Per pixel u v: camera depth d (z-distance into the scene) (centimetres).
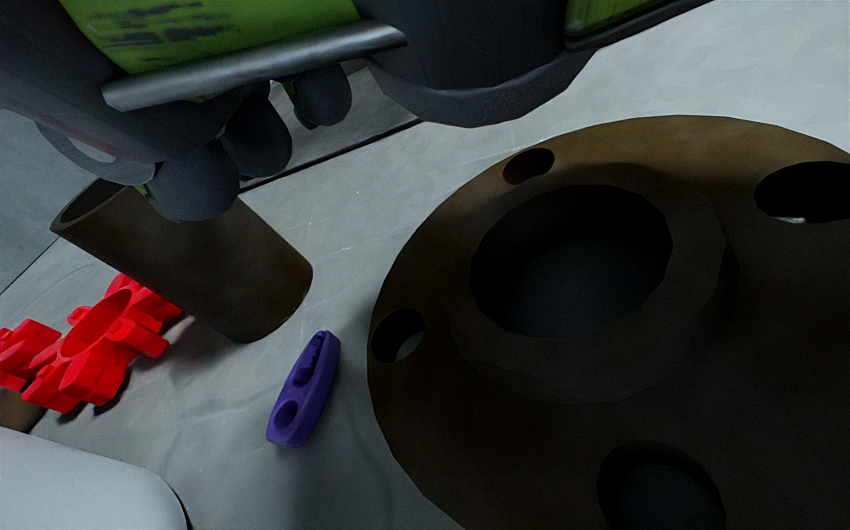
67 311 31.5
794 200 11.1
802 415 7.4
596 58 19.9
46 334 27.3
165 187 6.9
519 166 16.1
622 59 18.9
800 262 8.9
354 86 33.0
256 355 17.9
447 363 11.3
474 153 19.8
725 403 8.0
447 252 14.1
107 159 6.4
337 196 23.7
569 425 8.9
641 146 13.0
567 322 12.0
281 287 17.9
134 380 21.2
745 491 7.1
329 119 10.3
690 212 9.7
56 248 44.5
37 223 45.6
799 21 15.3
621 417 8.6
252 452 14.6
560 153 14.6
